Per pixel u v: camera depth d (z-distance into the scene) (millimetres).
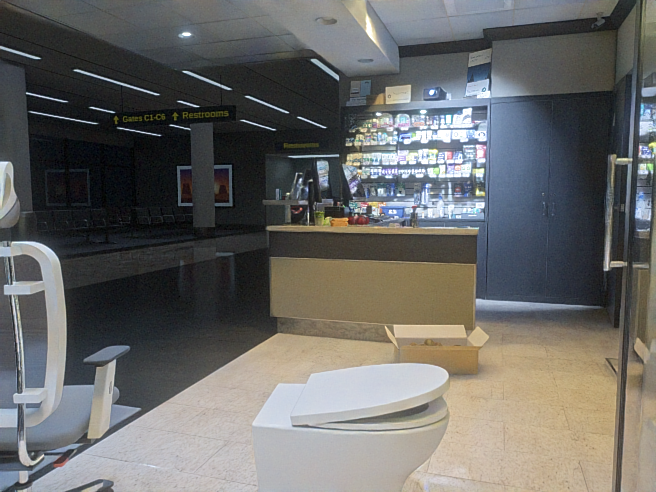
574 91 5295
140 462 2233
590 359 3637
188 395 2992
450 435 2479
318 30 4583
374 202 6367
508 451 2320
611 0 4661
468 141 5958
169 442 2416
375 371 1827
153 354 3784
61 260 9615
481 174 5946
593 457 2265
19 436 1370
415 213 3886
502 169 5583
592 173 5316
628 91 4288
